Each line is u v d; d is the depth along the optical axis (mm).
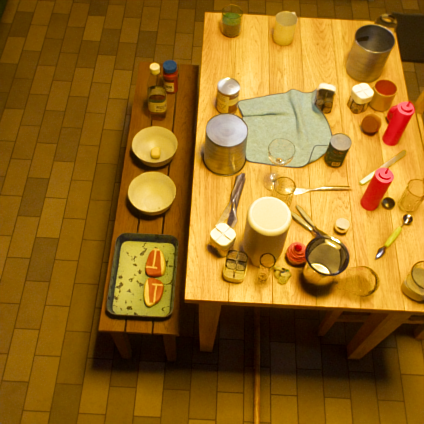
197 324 2206
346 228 1586
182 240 1882
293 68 1961
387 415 2050
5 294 2244
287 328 2210
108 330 1711
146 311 1746
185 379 2093
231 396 2066
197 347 2158
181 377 2096
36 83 2842
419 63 3011
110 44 3007
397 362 2154
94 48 2987
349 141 1674
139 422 2008
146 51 2989
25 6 3142
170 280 1804
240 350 2158
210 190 1682
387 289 1532
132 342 2160
